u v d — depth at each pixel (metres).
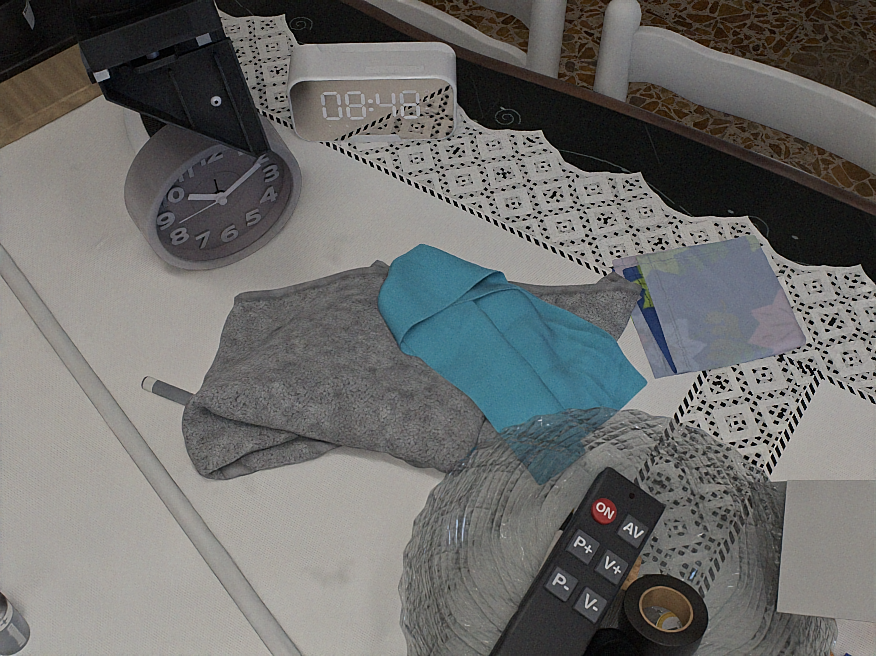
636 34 1.084
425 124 0.984
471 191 0.966
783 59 2.237
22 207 0.966
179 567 0.768
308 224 0.948
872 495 0.603
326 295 0.881
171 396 0.839
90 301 0.905
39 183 0.983
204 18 0.581
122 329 0.887
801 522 0.633
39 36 1.045
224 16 1.109
